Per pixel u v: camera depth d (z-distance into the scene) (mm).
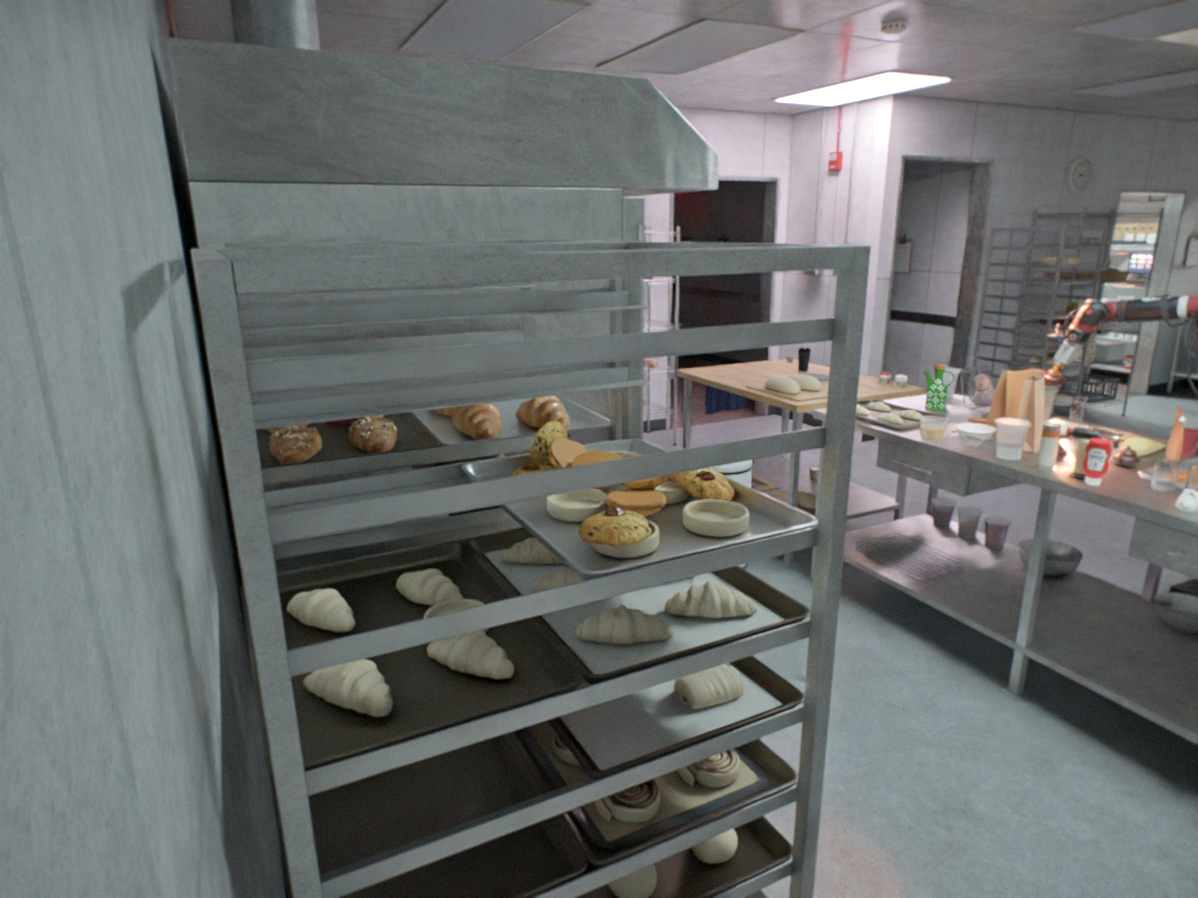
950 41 4130
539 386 1233
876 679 3093
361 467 1247
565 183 1866
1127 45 4264
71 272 362
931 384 3725
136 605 405
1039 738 2727
